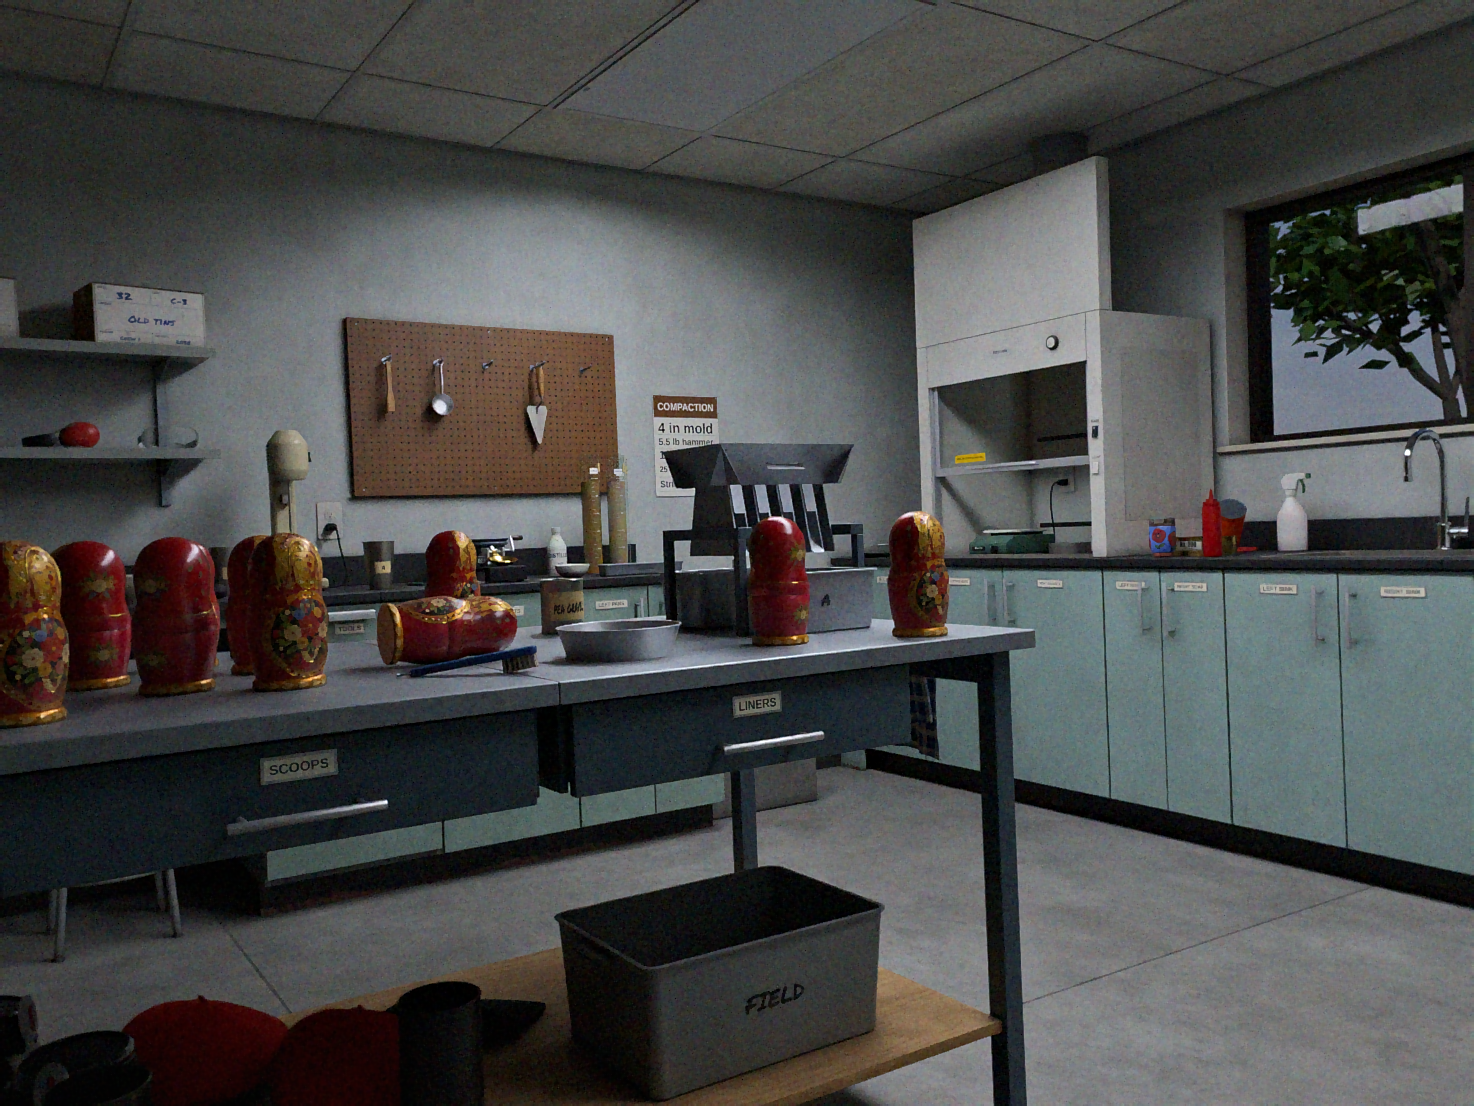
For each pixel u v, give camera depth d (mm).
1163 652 3832
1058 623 4186
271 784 1356
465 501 4340
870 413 5362
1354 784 3338
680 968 1769
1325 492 4029
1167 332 4207
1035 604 4270
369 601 3518
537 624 3816
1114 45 3666
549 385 4495
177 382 3832
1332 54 3831
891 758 5101
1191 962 2835
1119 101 4159
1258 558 3531
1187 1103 2169
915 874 3601
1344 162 3937
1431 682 3157
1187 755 3776
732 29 3410
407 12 3243
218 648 3831
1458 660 3100
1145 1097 2195
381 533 4176
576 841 3985
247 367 3944
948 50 3643
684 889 2140
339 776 1396
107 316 3509
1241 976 2744
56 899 3393
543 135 4269
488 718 1494
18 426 3602
